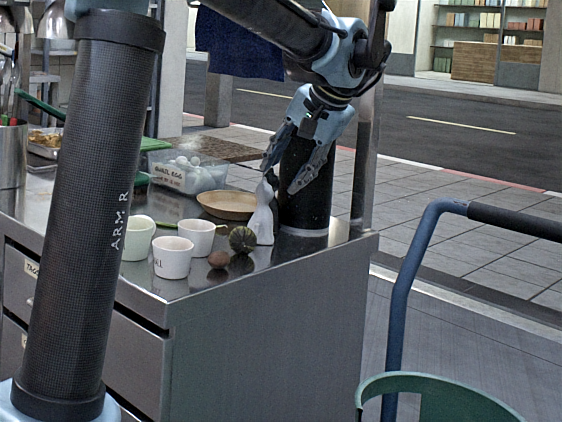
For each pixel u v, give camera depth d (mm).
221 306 953
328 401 1190
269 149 1102
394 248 3632
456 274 3296
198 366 949
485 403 891
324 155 1068
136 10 586
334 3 1103
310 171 1054
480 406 896
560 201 4843
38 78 3575
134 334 950
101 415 524
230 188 1482
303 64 869
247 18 693
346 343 1210
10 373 1233
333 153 1203
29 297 1111
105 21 518
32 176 1498
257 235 1117
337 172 5402
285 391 1098
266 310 1041
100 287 516
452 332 2663
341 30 805
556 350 2556
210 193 1355
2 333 1254
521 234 4001
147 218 1105
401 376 934
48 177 1496
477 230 4039
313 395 1155
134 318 961
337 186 4942
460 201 1053
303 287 1102
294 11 743
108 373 999
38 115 3948
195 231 1037
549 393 2248
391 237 3822
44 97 3902
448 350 2512
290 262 1054
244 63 1458
